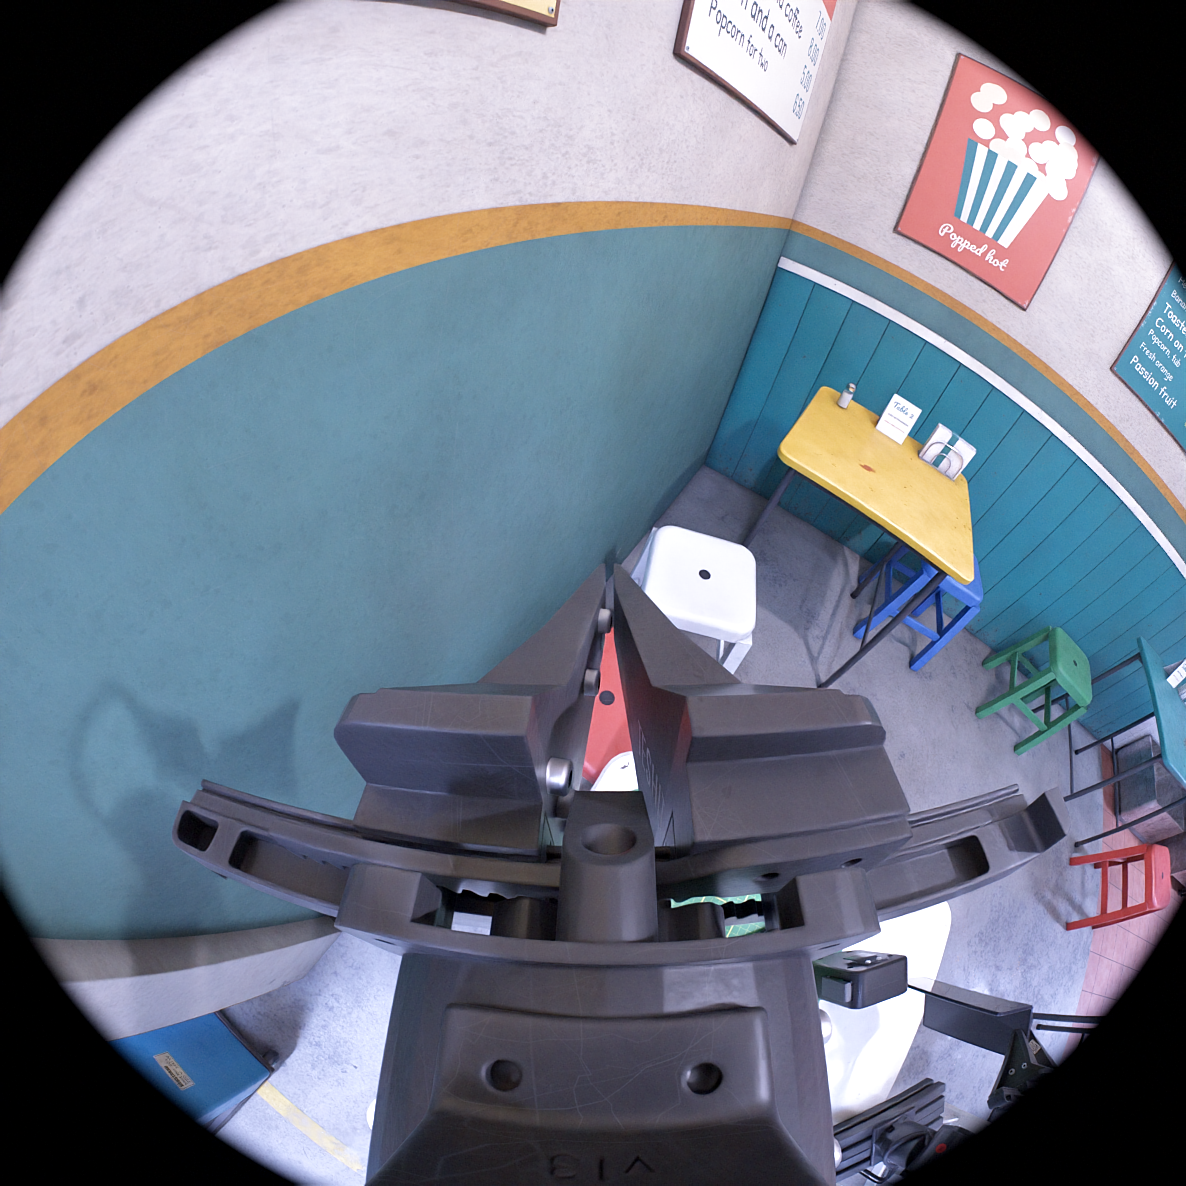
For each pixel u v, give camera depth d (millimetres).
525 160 287
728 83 371
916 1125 162
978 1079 503
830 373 1399
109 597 188
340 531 387
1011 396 998
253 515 286
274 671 385
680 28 244
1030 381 928
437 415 421
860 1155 164
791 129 624
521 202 322
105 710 204
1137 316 502
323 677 466
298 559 353
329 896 53
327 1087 511
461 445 484
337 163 171
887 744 1304
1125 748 1227
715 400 1526
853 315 1199
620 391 779
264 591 331
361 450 358
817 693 51
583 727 96
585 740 101
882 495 923
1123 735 1236
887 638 1581
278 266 192
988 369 1003
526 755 51
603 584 111
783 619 1564
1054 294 692
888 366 1244
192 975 299
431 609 622
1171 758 552
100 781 205
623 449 970
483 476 560
